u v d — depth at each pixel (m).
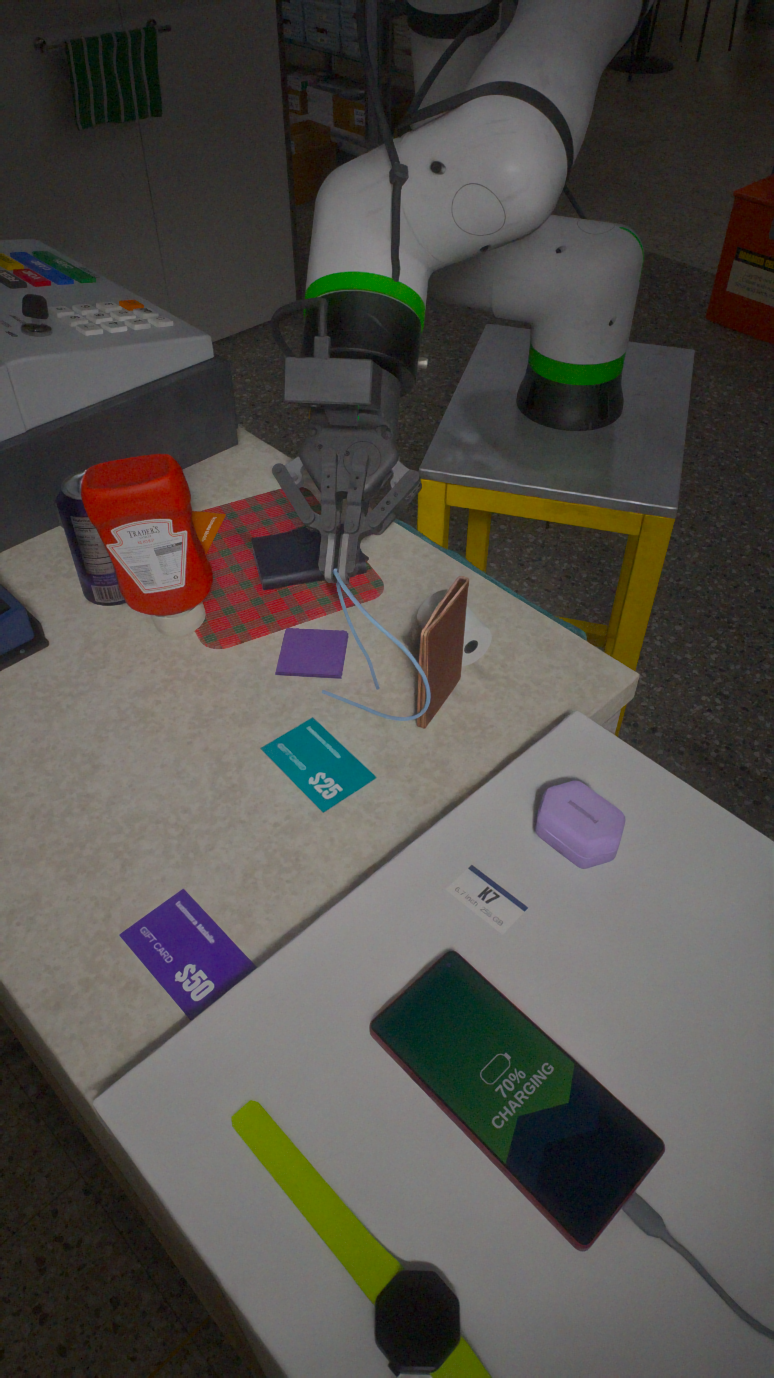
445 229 0.735
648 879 0.651
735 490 2.668
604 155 4.779
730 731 2.023
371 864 0.693
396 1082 0.552
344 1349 0.460
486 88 0.702
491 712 0.801
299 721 0.792
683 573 2.403
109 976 0.629
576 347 1.259
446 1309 0.463
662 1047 0.567
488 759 0.765
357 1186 0.512
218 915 0.662
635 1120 0.529
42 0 2.385
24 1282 1.296
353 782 0.745
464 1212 0.503
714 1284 0.476
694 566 2.423
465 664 0.838
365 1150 0.525
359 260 0.758
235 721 0.792
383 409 0.769
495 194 0.695
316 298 0.703
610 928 0.624
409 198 0.731
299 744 0.773
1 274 1.043
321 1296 0.476
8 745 0.771
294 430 2.880
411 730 0.786
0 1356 1.237
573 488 1.234
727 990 0.593
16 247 1.150
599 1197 0.501
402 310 0.769
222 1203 0.506
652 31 6.256
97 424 0.952
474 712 0.801
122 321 0.997
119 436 0.977
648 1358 0.459
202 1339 1.252
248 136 2.978
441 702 0.799
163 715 0.796
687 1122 0.537
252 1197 0.508
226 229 3.095
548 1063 0.551
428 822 0.720
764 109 5.388
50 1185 1.383
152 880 0.682
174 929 0.653
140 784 0.744
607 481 1.246
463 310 3.486
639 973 0.601
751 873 0.655
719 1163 0.522
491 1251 0.491
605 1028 0.575
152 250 2.950
